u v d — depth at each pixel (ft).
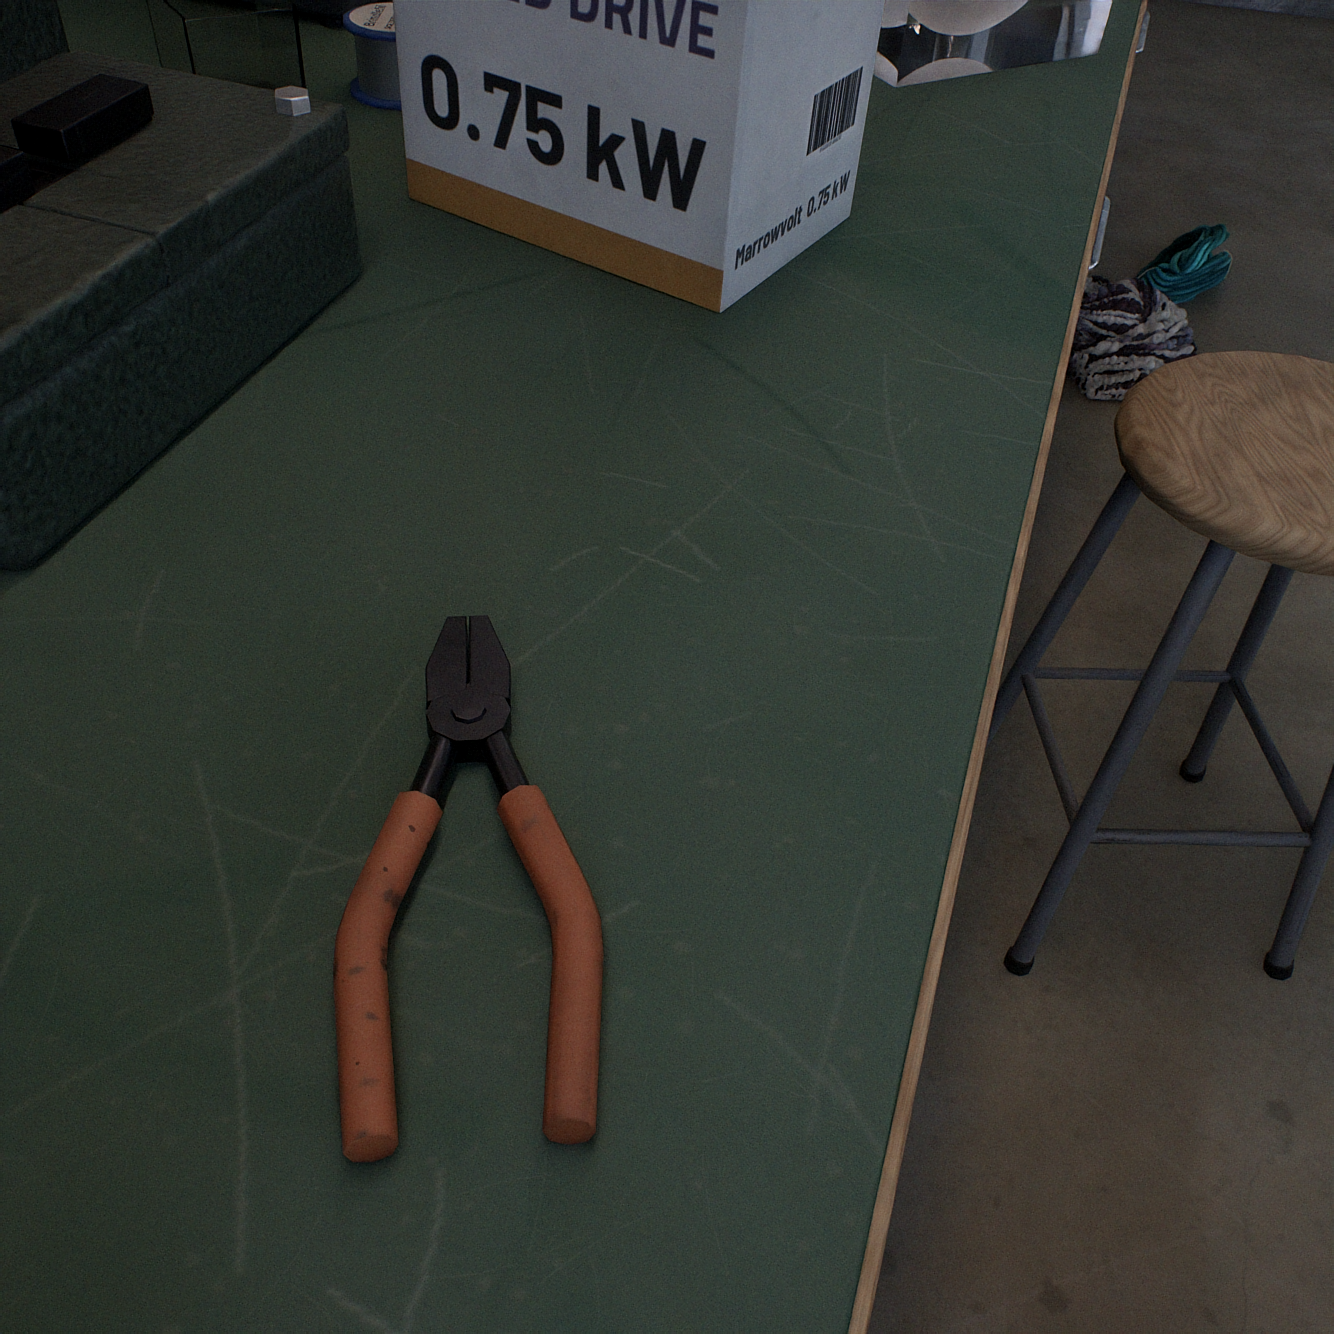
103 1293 0.832
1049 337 1.800
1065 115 2.401
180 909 1.042
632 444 1.558
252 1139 0.908
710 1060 0.970
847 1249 0.876
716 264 1.756
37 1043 0.953
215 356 1.527
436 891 1.067
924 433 1.610
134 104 1.536
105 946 1.014
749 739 1.212
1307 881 4.147
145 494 1.432
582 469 1.515
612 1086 0.951
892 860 1.117
